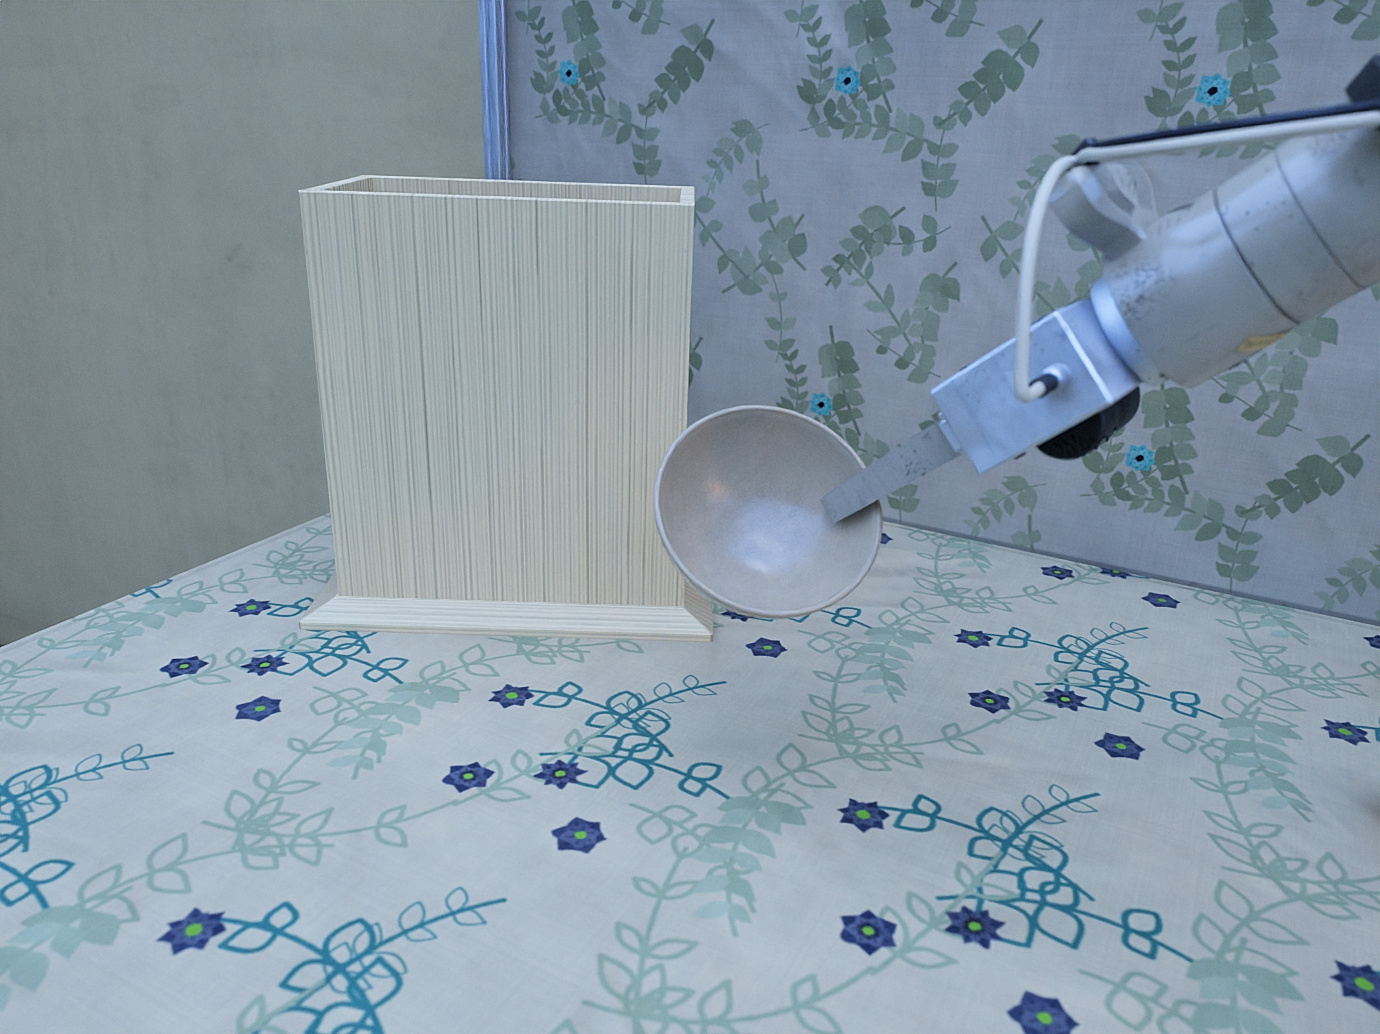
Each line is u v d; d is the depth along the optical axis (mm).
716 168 986
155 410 1716
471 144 1285
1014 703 715
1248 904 540
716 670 743
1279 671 768
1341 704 728
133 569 1883
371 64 1314
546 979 480
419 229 693
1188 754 665
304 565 881
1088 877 555
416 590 789
